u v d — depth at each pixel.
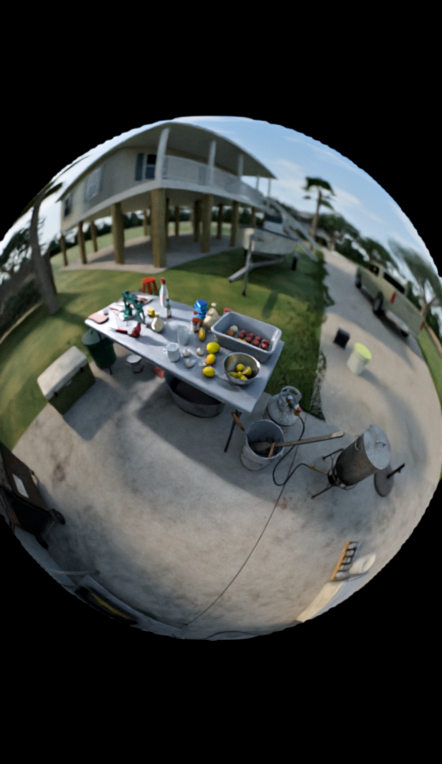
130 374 2.120
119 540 0.961
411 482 1.010
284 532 1.089
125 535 1.005
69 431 1.535
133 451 1.514
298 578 0.748
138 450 1.526
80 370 1.688
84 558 0.717
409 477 1.085
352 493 1.226
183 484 1.367
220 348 1.327
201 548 1.018
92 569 0.661
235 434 1.699
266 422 1.400
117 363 2.233
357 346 2.244
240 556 0.973
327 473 1.411
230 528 1.138
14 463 0.739
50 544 0.620
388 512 0.908
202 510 1.232
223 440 1.654
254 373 1.115
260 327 1.382
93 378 1.930
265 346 1.304
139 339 1.364
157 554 0.943
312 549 0.933
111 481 1.297
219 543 1.052
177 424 1.737
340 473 1.049
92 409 1.752
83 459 1.375
